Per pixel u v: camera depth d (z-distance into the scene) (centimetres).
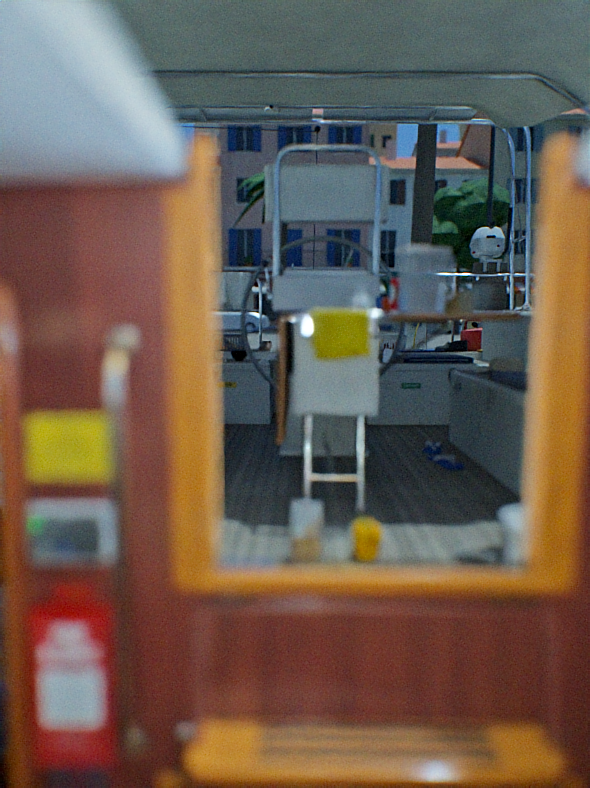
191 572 107.0
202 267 100.8
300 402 219.6
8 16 47.5
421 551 185.1
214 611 106.5
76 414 105.0
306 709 108.6
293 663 107.6
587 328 101.7
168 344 103.6
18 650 108.6
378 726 107.8
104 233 101.5
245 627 106.9
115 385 97.3
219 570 107.7
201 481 105.1
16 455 104.9
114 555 100.5
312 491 250.1
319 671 107.7
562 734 107.1
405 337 484.3
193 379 103.1
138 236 101.5
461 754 101.0
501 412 266.2
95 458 105.8
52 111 68.6
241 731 106.3
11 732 111.3
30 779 111.8
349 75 320.2
